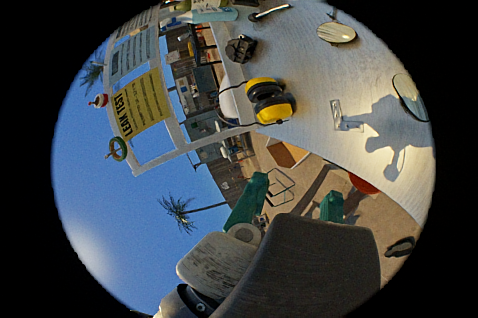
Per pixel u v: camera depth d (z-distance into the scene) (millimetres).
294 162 1537
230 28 172
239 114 431
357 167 129
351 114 106
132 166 341
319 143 207
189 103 3876
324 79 114
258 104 218
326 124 167
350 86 79
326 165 941
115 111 201
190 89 3461
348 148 139
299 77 159
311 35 55
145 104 264
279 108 207
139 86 212
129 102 223
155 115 304
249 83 208
